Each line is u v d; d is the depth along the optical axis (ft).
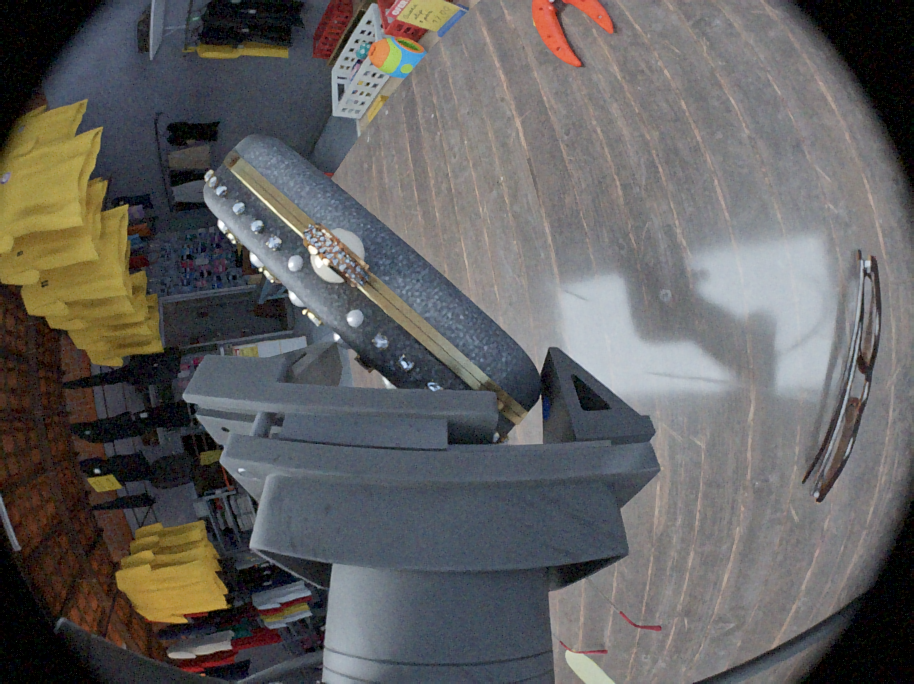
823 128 0.282
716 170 0.546
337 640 0.168
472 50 1.052
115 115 4.897
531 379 0.421
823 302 0.396
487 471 0.223
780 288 0.482
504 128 1.032
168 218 11.875
